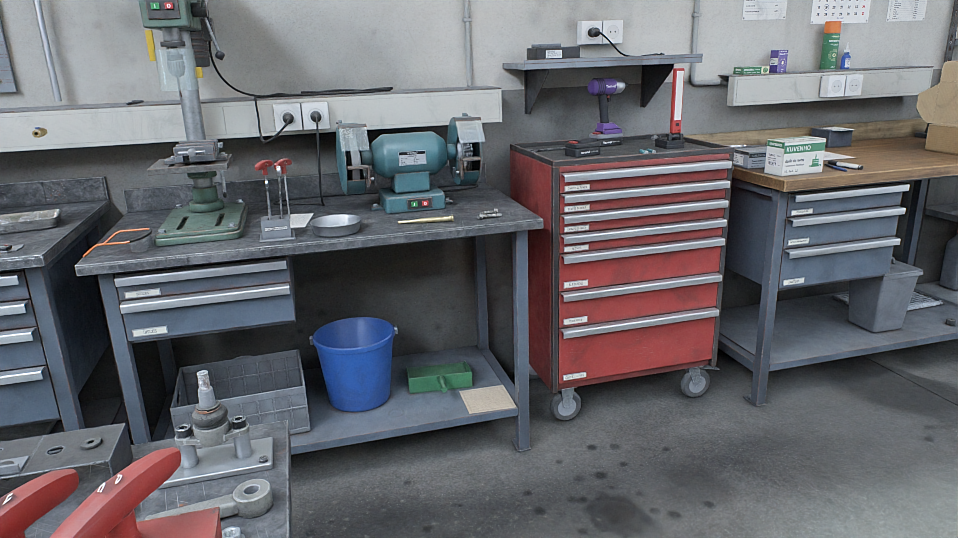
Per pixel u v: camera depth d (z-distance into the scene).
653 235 2.365
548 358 2.442
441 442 2.437
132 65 2.226
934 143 2.724
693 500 2.086
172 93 2.282
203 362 2.575
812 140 2.336
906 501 2.051
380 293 2.686
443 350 2.772
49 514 0.714
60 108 2.063
